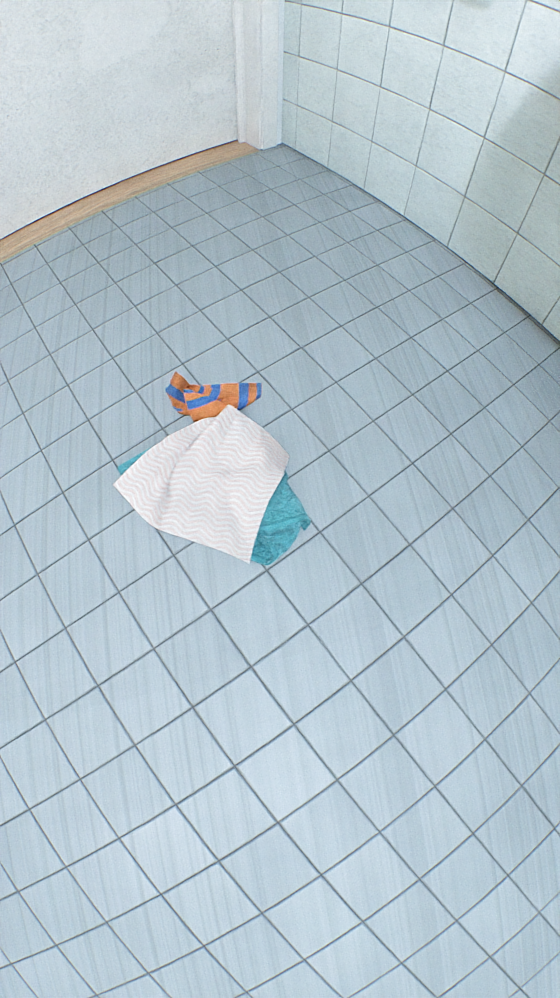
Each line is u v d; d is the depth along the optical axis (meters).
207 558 0.695
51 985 0.414
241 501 0.670
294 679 0.624
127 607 0.666
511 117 0.636
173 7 0.751
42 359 0.860
